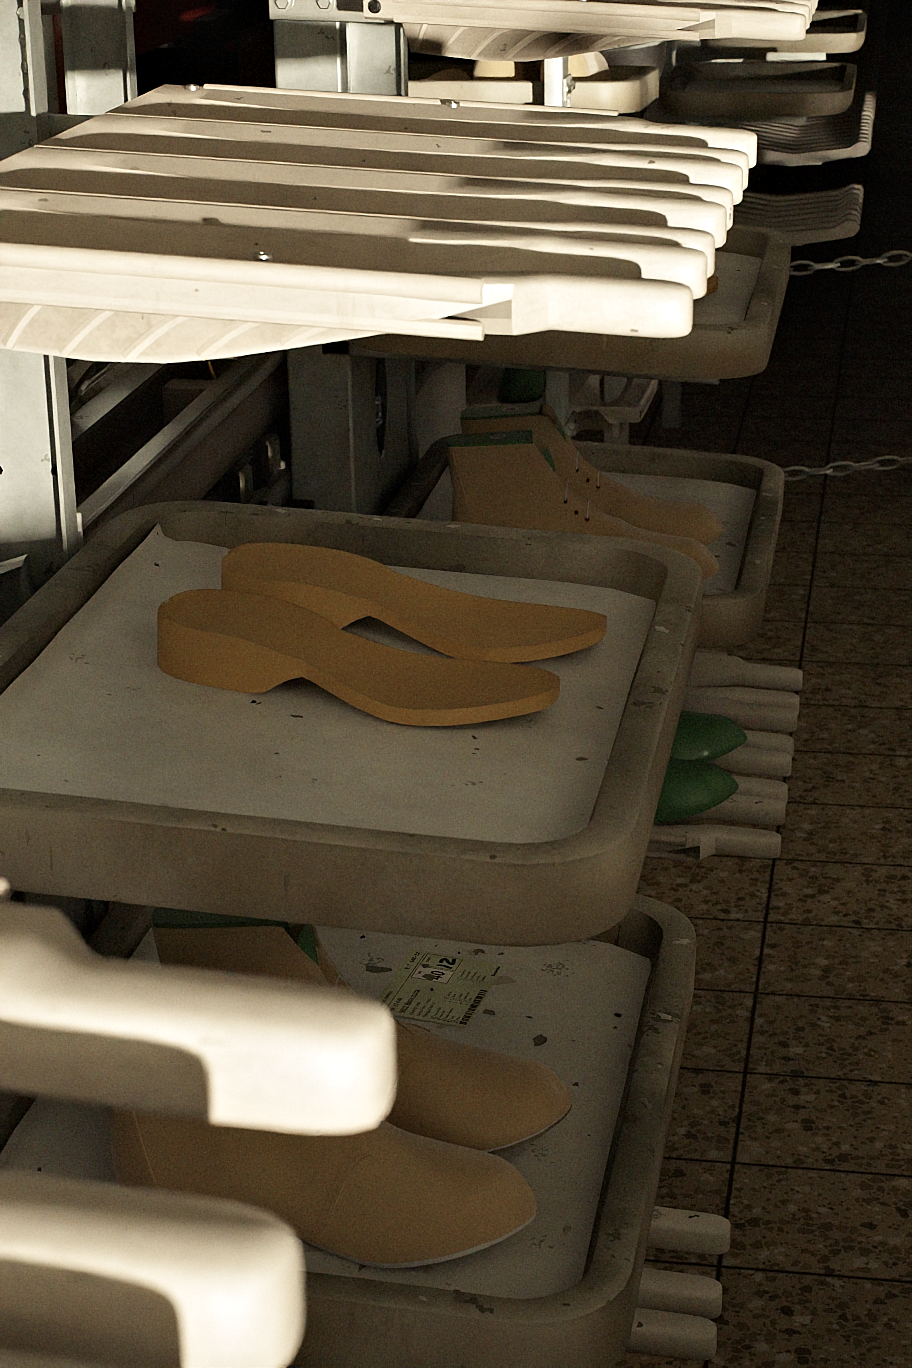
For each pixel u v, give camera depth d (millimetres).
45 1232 467
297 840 1376
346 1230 1558
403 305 1258
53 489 1845
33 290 1288
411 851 1368
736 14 2465
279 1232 473
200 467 2504
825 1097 3595
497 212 1502
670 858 2757
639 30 2461
